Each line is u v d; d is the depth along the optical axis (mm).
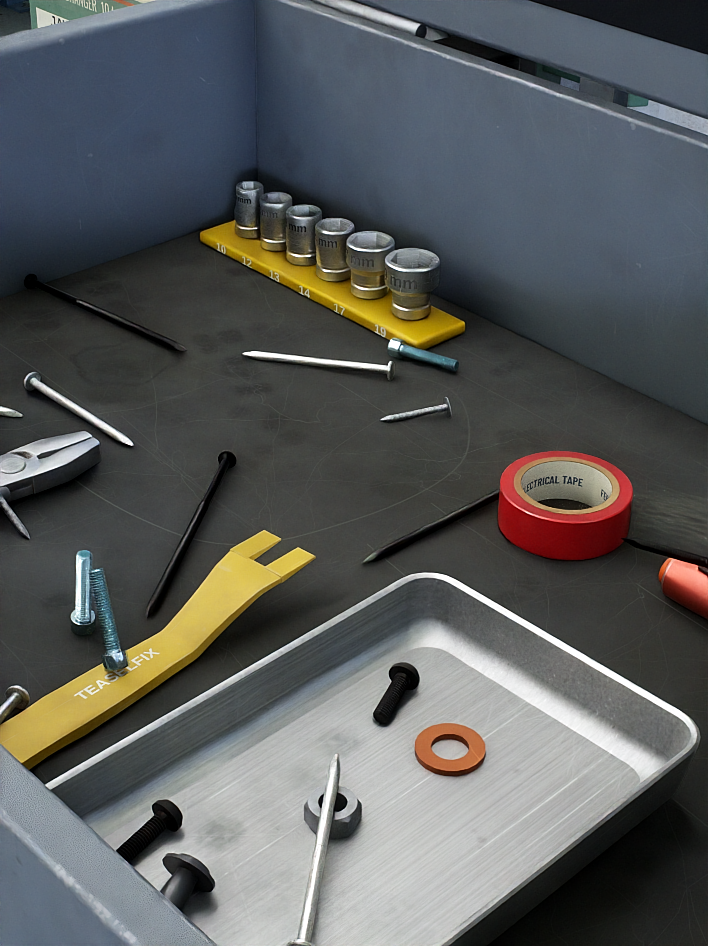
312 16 867
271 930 483
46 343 819
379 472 721
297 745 552
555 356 814
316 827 514
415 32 828
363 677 583
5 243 853
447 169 833
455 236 846
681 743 534
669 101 731
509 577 656
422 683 581
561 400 777
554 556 666
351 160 886
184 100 895
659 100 736
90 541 673
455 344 823
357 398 776
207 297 865
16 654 610
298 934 474
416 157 847
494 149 802
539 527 661
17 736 561
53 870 345
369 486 711
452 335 826
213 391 780
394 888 498
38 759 557
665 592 636
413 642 599
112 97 861
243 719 554
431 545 674
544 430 753
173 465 724
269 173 945
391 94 844
